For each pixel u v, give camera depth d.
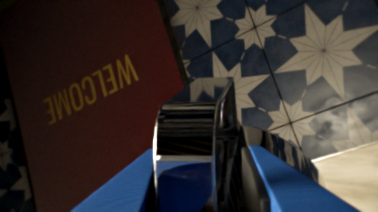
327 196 0.074
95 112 1.479
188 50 1.298
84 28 1.526
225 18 1.236
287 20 1.139
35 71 1.648
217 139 0.152
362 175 0.343
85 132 1.499
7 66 1.734
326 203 0.072
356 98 1.040
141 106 1.376
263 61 1.168
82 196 1.489
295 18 1.128
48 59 1.615
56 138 1.572
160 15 1.354
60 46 1.585
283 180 0.083
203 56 1.269
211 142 0.077
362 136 1.029
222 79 0.125
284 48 1.139
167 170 0.078
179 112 0.082
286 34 1.138
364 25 1.040
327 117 1.072
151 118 1.352
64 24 1.579
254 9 1.190
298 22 1.123
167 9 1.346
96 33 1.494
